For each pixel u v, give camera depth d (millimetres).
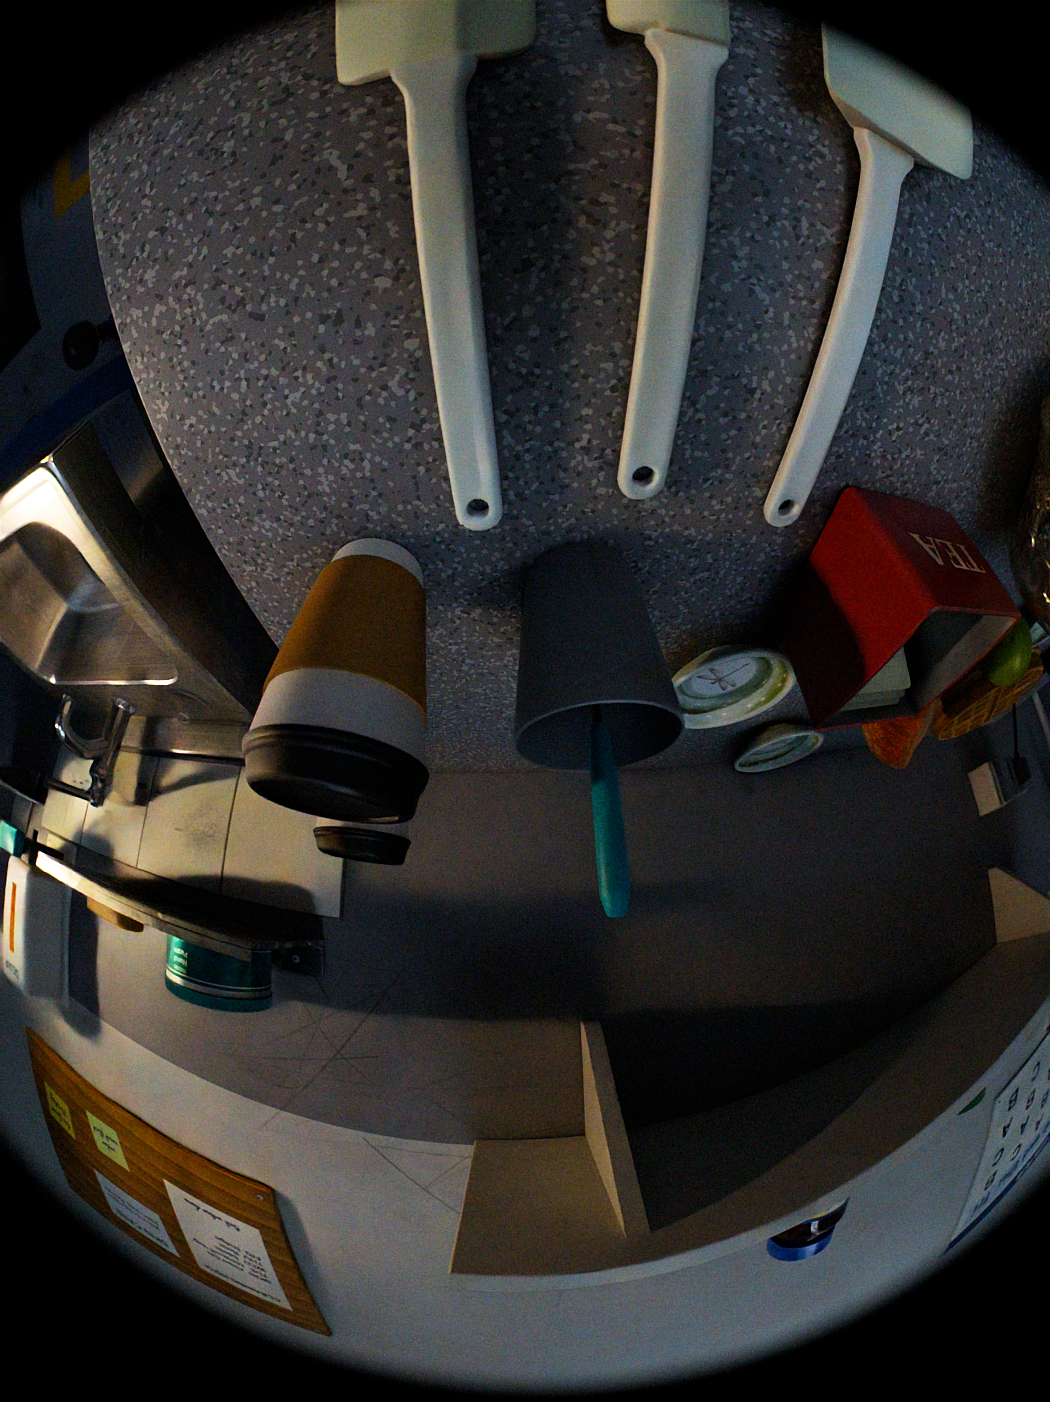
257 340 81
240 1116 179
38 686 408
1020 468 96
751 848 383
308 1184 146
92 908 203
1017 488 106
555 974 316
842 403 98
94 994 195
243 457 117
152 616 244
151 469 210
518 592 196
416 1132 214
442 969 312
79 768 345
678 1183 127
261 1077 216
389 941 321
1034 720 493
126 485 186
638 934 337
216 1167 116
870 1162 68
